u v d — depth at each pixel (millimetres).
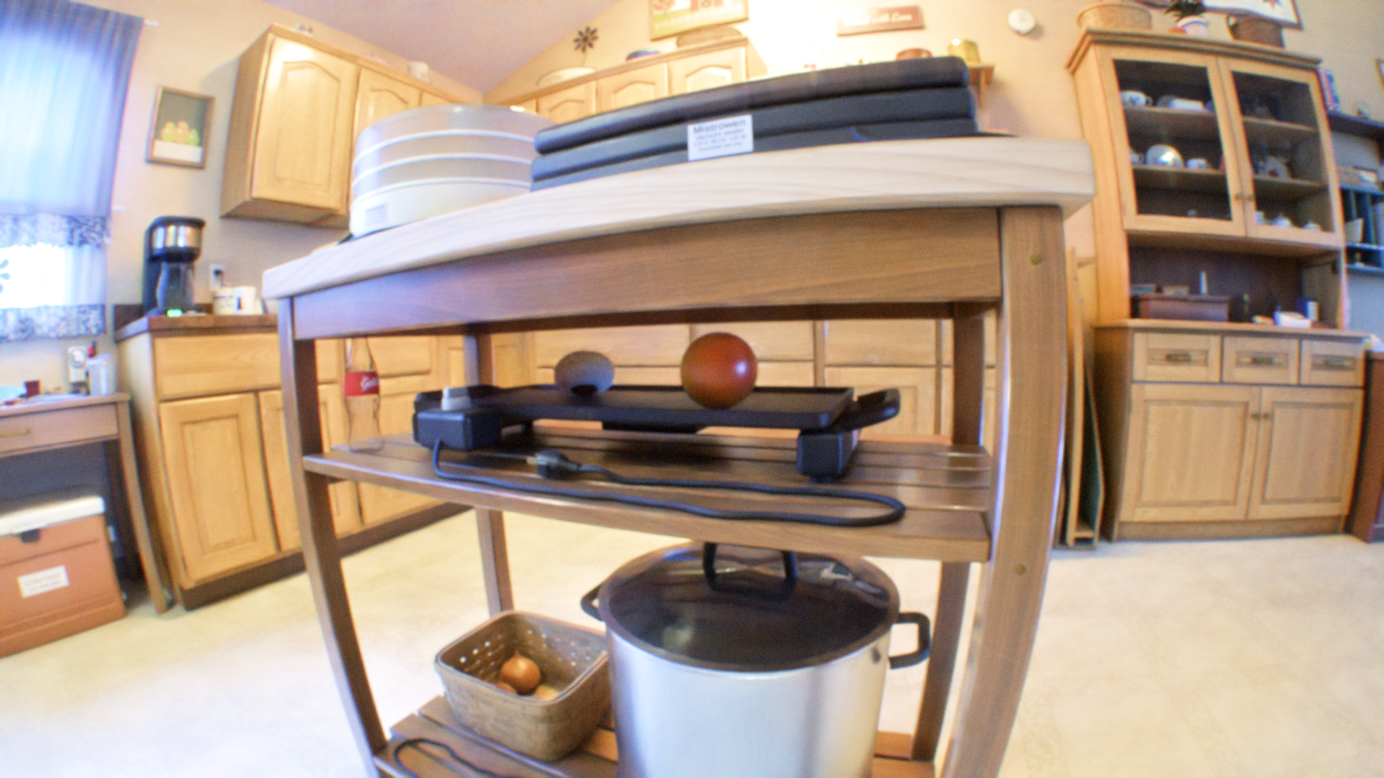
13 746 421
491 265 451
